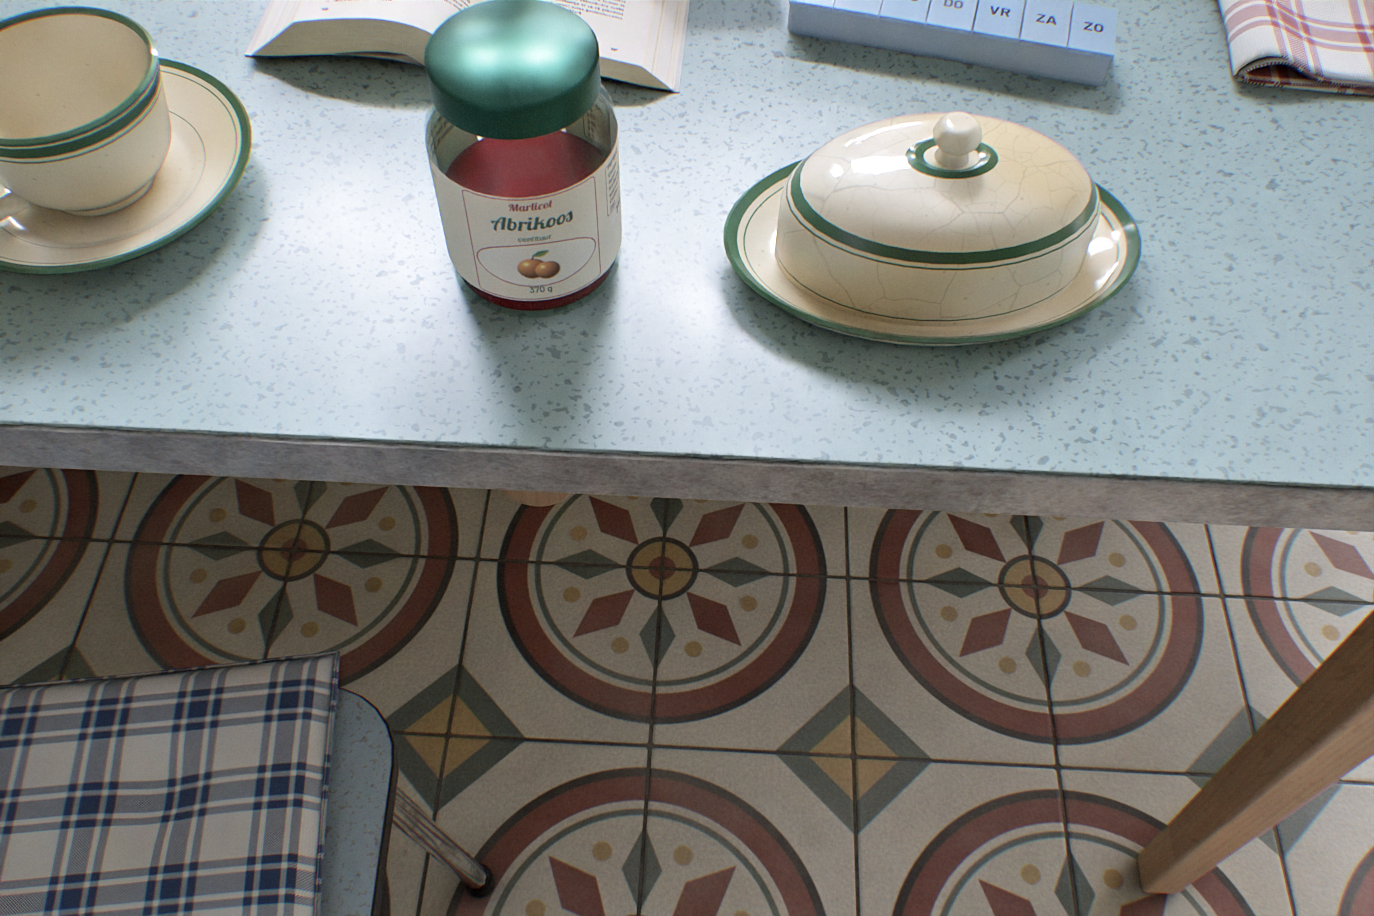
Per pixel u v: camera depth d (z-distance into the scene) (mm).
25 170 489
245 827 664
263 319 510
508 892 1117
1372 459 476
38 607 1276
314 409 483
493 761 1187
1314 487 470
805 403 488
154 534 1328
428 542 1327
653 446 475
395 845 1140
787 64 609
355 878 678
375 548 1322
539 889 1119
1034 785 1180
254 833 662
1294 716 840
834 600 1292
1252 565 1323
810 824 1156
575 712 1217
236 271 525
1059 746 1203
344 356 499
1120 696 1234
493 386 491
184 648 1252
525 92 429
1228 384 496
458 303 516
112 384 489
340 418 481
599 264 501
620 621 1275
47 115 545
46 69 536
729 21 628
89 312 511
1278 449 478
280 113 584
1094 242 530
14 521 1336
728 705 1223
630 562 1316
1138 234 523
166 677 720
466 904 1110
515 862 1132
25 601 1280
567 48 443
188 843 658
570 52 442
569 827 1151
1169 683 1243
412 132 577
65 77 541
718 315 514
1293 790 880
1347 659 773
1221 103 596
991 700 1230
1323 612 1291
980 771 1187
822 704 1225
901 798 1171
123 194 518
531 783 1175
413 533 1333
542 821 1154
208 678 717
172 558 1312
